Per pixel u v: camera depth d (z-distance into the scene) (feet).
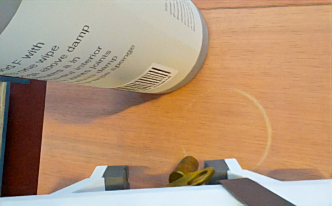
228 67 0.823
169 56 0.649
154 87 0.747
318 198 0.287
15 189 5.959
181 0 0.670
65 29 0.386
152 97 0.911
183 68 0.745
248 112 0.799
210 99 0.840
